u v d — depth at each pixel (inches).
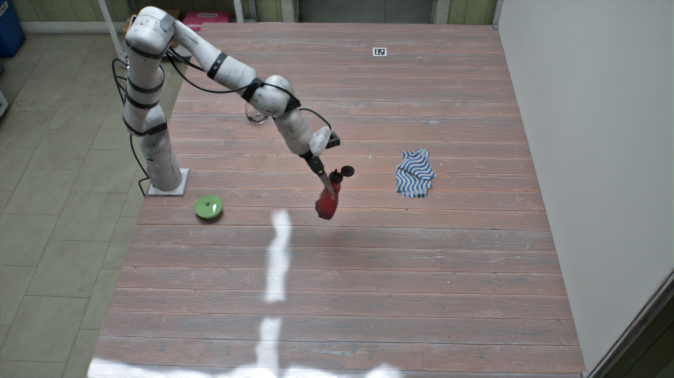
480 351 58.79
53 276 100.76
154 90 56.36
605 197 53.60
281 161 76.67
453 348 59.05
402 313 61.75
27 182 115.49
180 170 75.10
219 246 67.70
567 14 63.94
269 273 65.20
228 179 74.64
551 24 69.34
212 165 76.30
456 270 65.25
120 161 119.11
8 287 99.30
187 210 71.30
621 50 50.52
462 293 63.28
